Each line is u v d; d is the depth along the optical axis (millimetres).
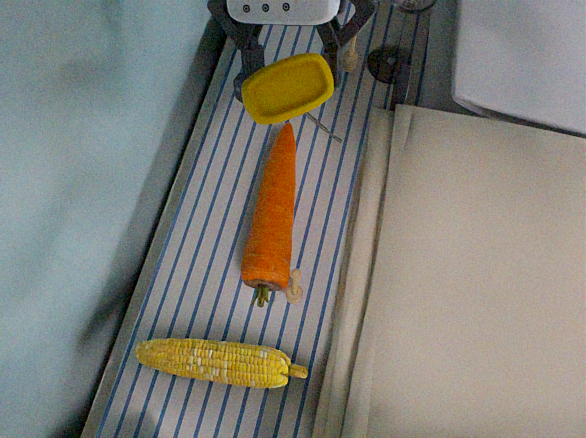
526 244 597
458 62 678
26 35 393
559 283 582
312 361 593
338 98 723
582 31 731
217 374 547
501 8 720
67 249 536
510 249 594
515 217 609
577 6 747
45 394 565
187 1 706
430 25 767
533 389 540
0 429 490
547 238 601
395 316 567
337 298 615
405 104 722
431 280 579
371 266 611
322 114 713
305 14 413
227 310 612
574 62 710
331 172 681
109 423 570
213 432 563
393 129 665
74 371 626
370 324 571
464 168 631
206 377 552
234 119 707
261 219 600
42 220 476
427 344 555
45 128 446
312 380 585
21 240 451
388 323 566
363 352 560
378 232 618
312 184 674
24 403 524
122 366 595
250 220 654
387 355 553
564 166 637
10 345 473
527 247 596
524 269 586
